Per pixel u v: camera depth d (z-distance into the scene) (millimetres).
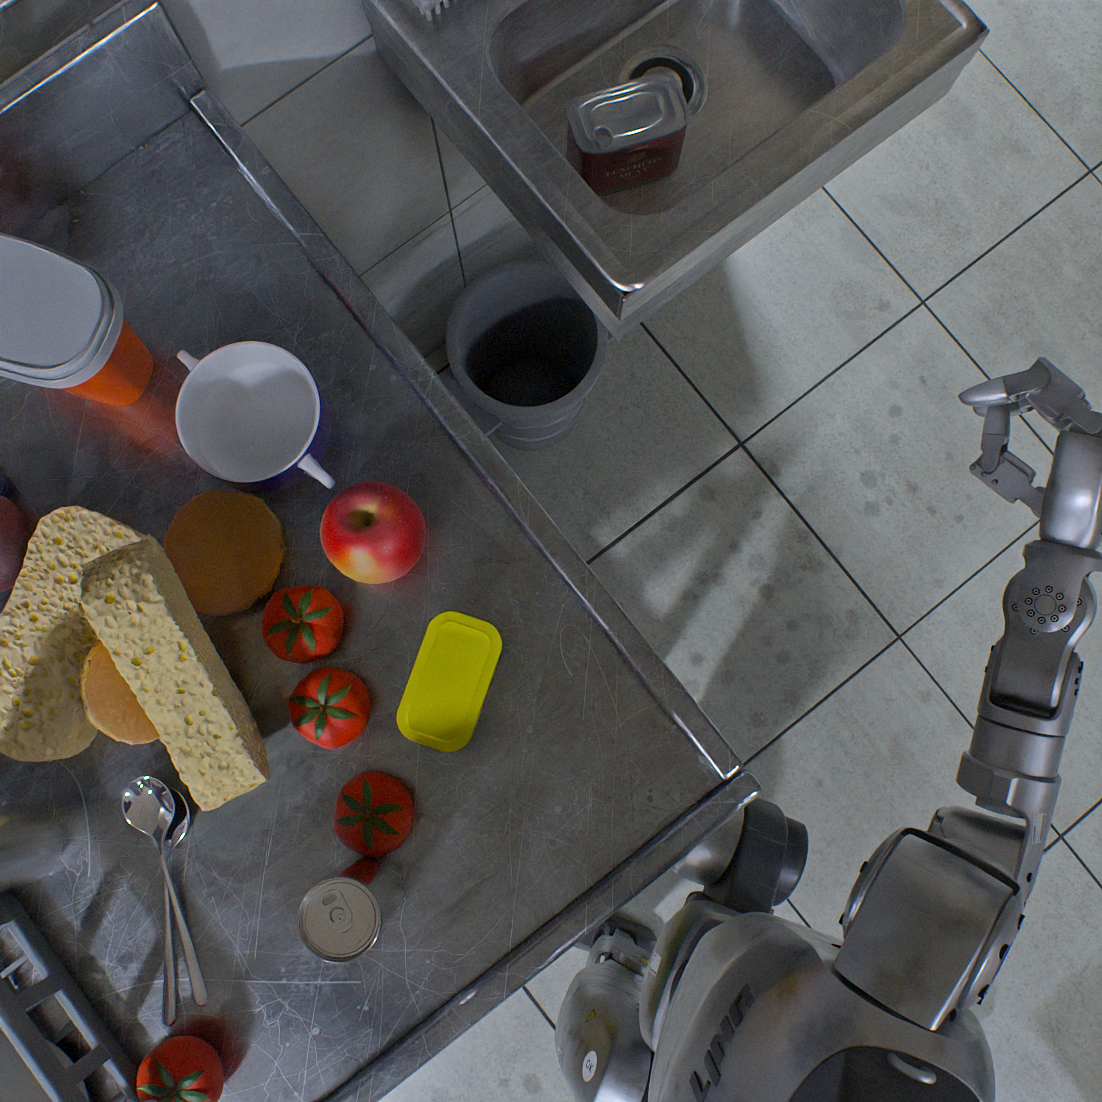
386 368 807
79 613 735
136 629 634
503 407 1381
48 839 725
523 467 1696
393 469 795
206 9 779
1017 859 675
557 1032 1042
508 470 778
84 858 753
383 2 860
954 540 1680
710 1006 597
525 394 1705
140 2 722
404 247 1338
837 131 843
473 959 743
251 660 774
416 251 1370
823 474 1695
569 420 1575
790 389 1716
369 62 967
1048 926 1592
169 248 821
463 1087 1557
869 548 1678
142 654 642
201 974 738
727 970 612
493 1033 1568
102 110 773
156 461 796
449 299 1583
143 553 648
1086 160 1778
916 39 858
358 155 1088
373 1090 713
